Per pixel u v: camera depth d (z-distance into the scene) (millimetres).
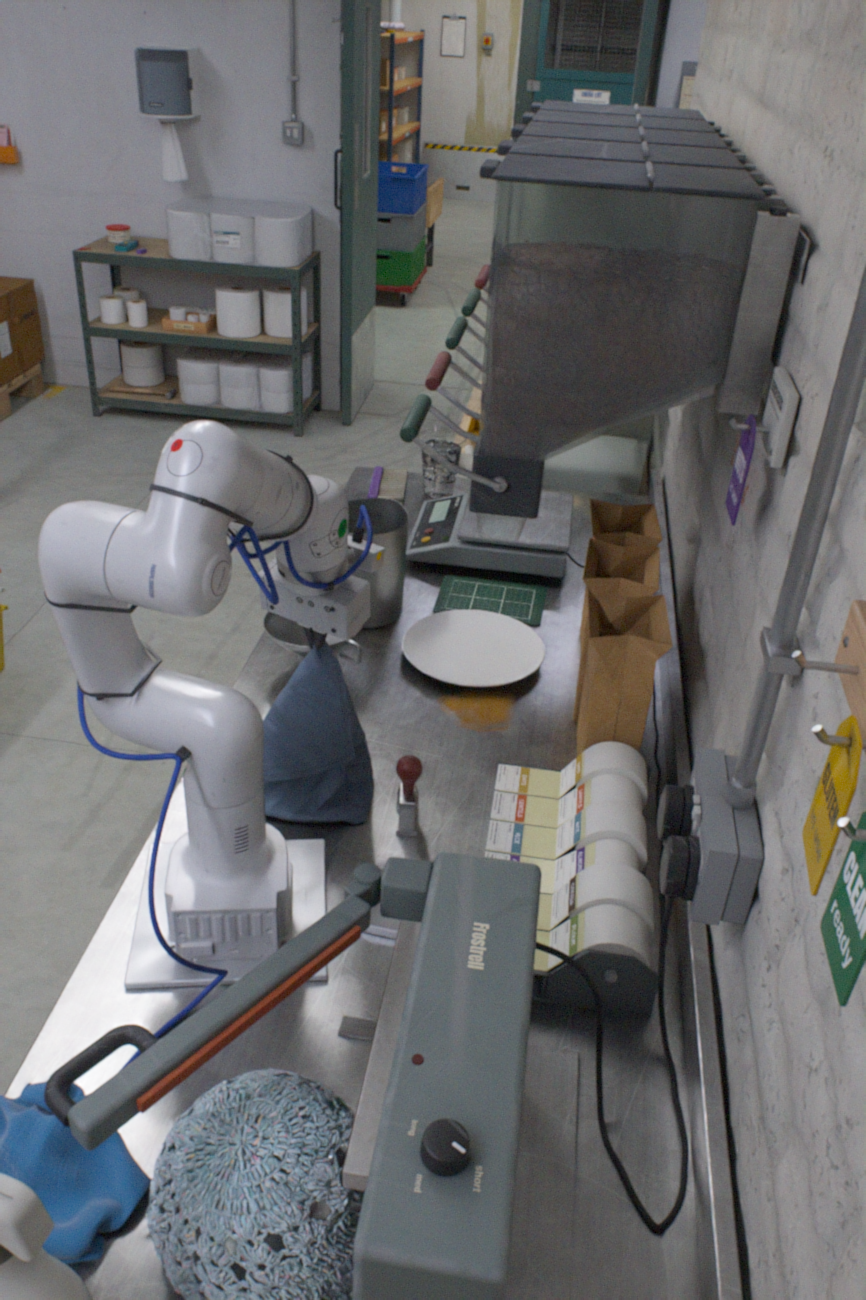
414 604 1746
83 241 4853
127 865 2421
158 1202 799
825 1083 672
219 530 862
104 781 2670
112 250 4524
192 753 991
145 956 1080
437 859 896
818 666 655
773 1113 772
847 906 556
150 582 846
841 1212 624
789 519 949
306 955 829
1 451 4469
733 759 997
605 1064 1007
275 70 4357
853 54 943
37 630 3267
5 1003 2082
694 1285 836
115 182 4692
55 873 2389
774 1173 746
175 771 977
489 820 1297
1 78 4537
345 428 4895
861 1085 606
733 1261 795
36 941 2219
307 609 1146
